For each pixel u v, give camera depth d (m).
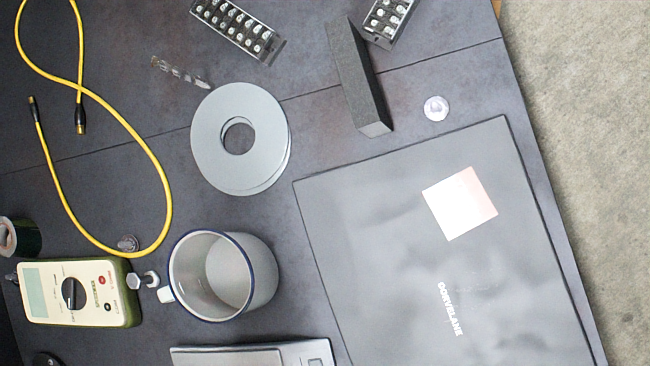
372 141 0.583
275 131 0.581
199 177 0.572
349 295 0.510
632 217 1.412
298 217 0.559
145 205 0.561
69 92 0.602
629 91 1.517
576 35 1.569
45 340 0.498
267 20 0.627
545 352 0.489
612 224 1.408
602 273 1.368
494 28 0.619
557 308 0.503
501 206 0.536
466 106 0.593
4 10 0.639
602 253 1.385
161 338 0.511
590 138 1.480
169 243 0.548
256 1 0.634
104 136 0.585
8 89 0.603
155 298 0.527
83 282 0.496
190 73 0.548
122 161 0.576
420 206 0.537
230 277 0.535
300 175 0.573
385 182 0.545
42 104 0.597
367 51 0.614
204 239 0.516
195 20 0.628
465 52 0.611
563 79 1.532
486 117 0.589
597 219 1.413
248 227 0.555
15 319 0.504
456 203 0.537
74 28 0.628
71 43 0.622
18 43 0.618
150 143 0.583
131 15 0.632
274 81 0.605
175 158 0.578
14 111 0.594
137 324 0.507
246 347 0.492
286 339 0.517
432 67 0.607
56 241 0.542
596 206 1.424
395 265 0.519
